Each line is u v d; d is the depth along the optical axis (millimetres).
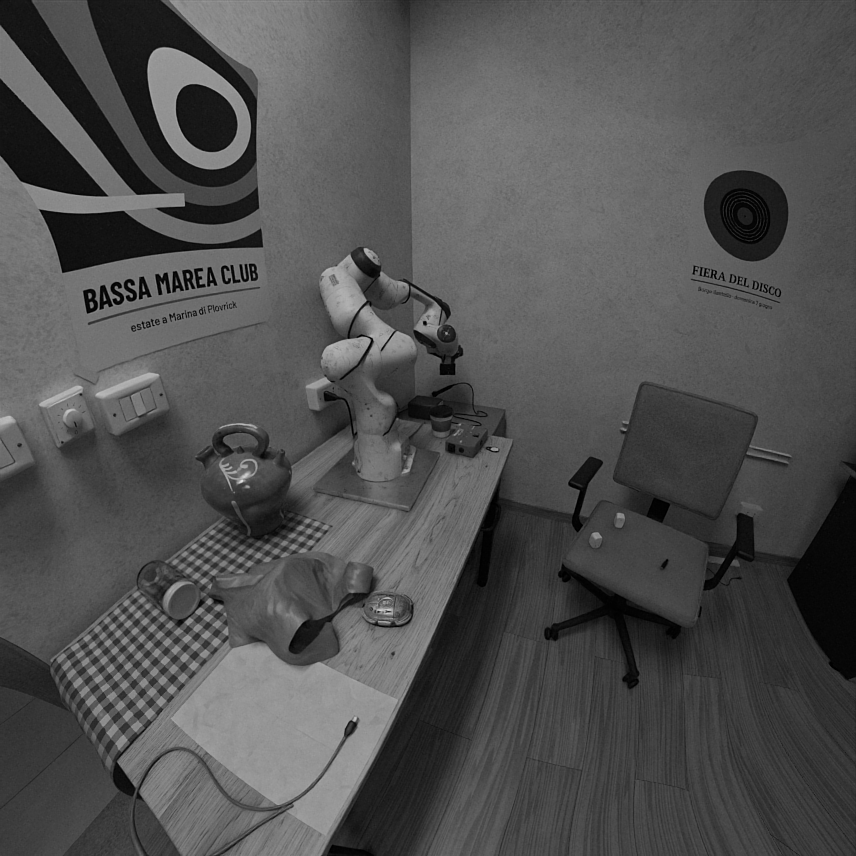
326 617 561
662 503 1239
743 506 1394
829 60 698
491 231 1374
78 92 341
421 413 1551
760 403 1213
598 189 1136
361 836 660
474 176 1288
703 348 1239
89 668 403
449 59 1035
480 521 805
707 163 890
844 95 708
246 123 601
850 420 1010
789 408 1151
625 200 1115
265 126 654
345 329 833
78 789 680
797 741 751
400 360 823
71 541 469
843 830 641
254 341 835
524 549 1703
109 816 641
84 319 441
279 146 722
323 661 498
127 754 316
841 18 681
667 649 1153
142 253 511
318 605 558
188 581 548
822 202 785
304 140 789
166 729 358
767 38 709
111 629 485
